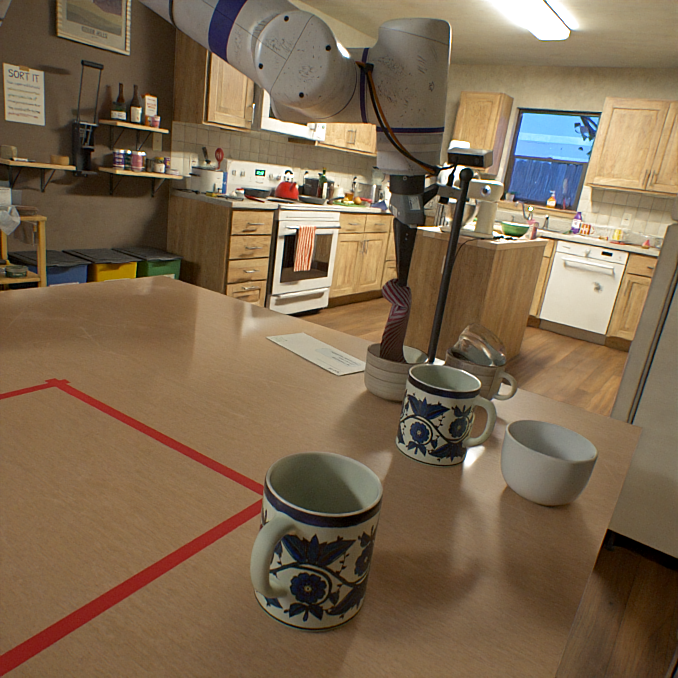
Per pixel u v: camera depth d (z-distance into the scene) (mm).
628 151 4916
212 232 3793
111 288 1436
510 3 3614
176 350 1066
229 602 486
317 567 447
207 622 463
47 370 899
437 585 542
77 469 647
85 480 628
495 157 5738
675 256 1774
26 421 735
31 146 3148
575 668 1534
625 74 5108
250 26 634
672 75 4906
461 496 704
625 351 5015
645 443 1915
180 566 520
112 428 748
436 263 3603
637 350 1881
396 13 4434
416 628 487
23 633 429
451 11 4183
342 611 470
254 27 632
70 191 3399
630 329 4879
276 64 631
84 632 437
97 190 3537
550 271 5208
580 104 5362
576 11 3794
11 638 423
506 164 5915
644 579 1946
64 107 3234
